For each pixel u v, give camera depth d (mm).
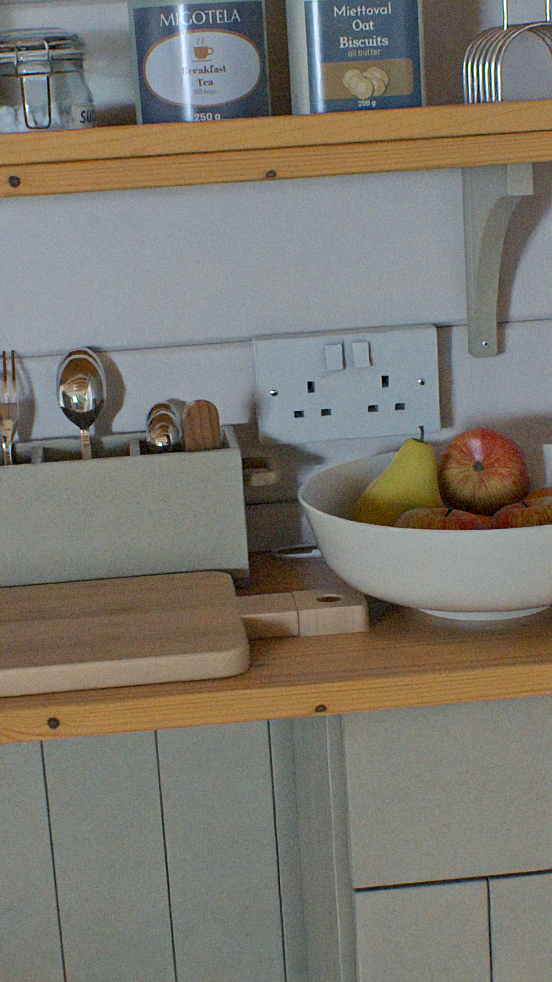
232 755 1538
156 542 1384
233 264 1448
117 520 1377
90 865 1550
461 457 1382
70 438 1450
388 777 1216
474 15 1419
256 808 1551
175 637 1229
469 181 1416
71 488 1367
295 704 1181
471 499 1365
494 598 1219
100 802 1536
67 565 1382
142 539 1382
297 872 1570
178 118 1275
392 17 1270
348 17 1267
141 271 1442
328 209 1445
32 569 1380
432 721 1209
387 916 1241
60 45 1266
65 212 1426
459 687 1189
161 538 1384
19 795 1528
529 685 1194
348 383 1447
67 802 1534
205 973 1585
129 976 1578
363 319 1469
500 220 1369
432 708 1207
